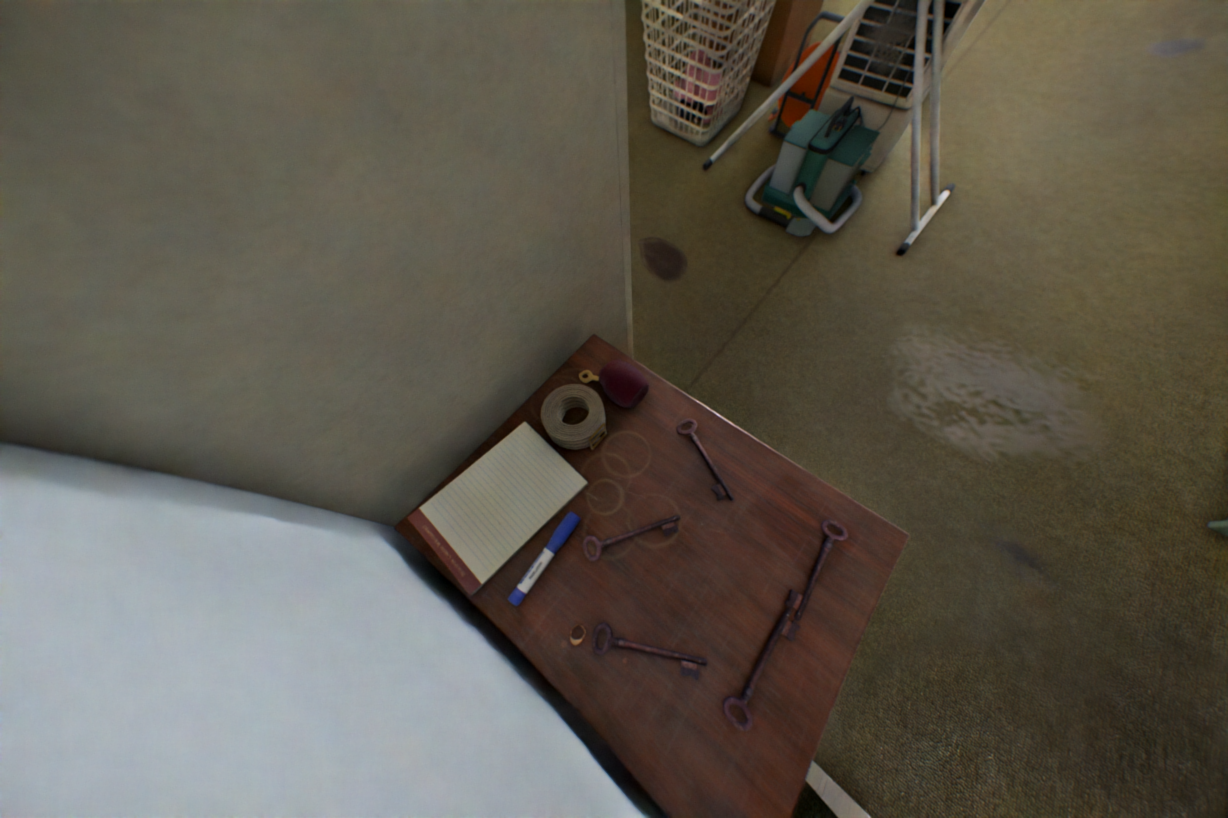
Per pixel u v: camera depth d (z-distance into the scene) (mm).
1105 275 1369
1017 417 1173
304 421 402
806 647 476
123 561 250
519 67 382
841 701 892
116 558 249
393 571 465
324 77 290
